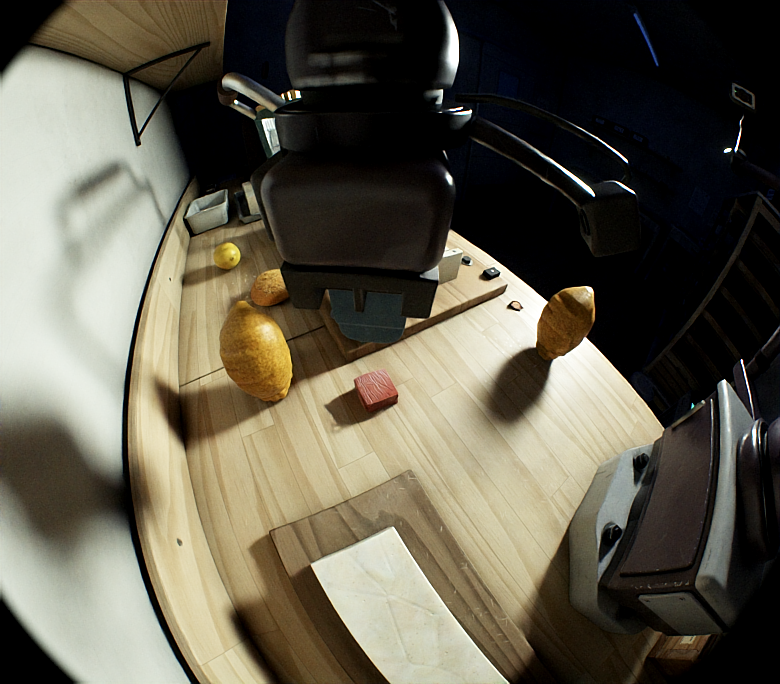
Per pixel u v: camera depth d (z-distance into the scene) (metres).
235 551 0.173
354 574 0.128
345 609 0.109
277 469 0.236
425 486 0.230
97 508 0.085
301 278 0.084
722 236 0.564
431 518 0.196
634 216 0.058
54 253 0.101
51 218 0.090
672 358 0.917
